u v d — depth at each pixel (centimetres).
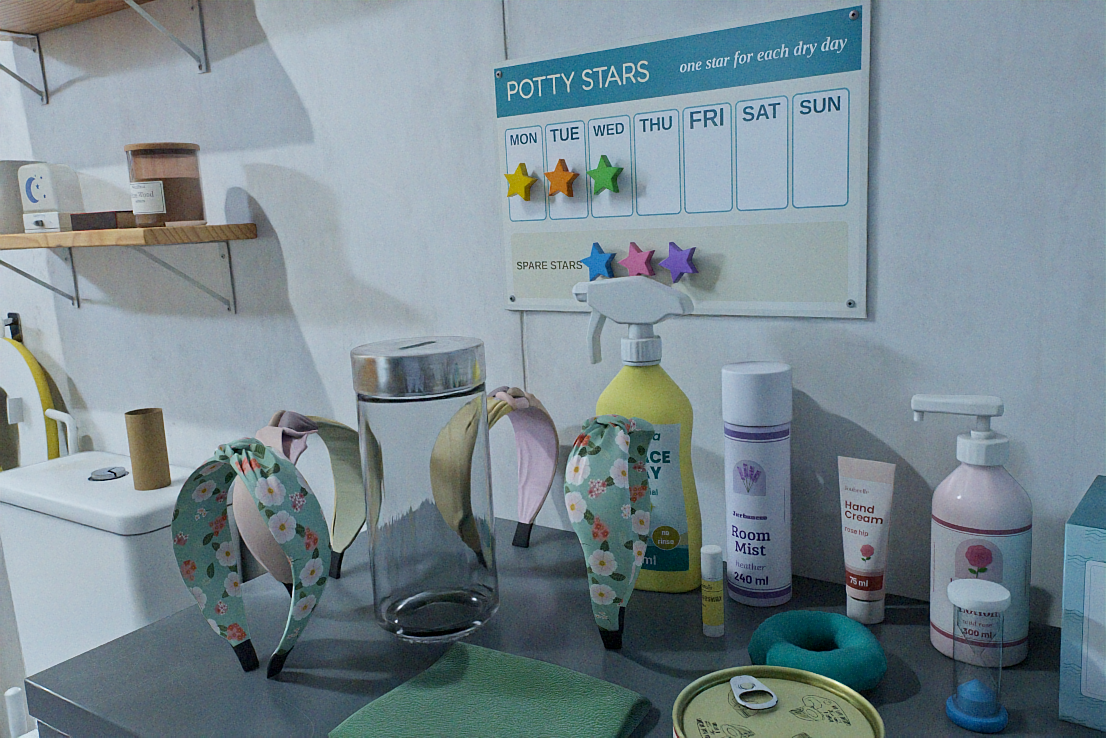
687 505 74.5
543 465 89.3
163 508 111.3
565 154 84.0
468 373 66.0
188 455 128.8
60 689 65.4
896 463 71.9
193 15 111.0
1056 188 62.6
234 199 113.3
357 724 56.4
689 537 74.7
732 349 78.2
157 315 127.2
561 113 83.5
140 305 129.2
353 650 68.6
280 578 75.9
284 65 104.0
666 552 74.8
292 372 112.6
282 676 65.3
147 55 118.2
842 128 69.5
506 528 93.1
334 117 100.9
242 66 108.1
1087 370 63.4
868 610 68.3
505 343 92.5
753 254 75.2
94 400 140.8
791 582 73.2
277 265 110.8
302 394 112.3
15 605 130.5
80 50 126.5
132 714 61.5
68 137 132.1
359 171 100.1
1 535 128.7
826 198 71.1
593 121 81.7
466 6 88.1
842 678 57.5
